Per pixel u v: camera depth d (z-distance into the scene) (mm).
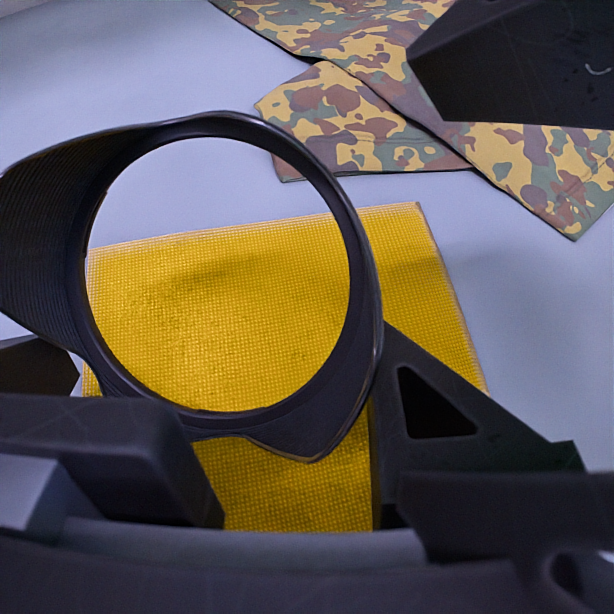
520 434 62
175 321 153
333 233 175
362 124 204
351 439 136
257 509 124
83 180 91
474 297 167
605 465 135
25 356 87
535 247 181
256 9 275
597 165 201
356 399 72
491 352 156
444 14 64
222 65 240
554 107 69
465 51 62
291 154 92
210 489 51
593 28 53
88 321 104
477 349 156
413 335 155
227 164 198
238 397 141
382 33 236
